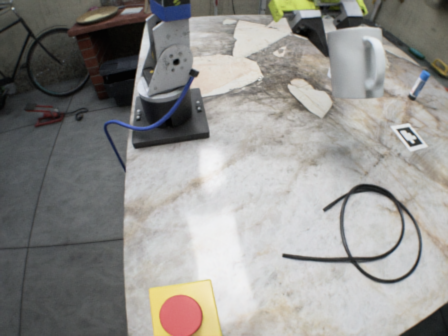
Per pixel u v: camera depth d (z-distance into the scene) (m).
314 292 0.265
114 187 1.382
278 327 0.241
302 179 0.370
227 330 0.239
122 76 1.760
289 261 0.291
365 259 0.280
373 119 0.474
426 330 0.851
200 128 0.412
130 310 0.247
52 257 1.084
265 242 0.307
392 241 0.303
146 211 0.330
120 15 1.450
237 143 0.414
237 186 0.360
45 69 1.984
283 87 0.526
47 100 1.953
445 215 0.326
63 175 1.422
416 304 0.242
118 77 1.756
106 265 1.093
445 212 0.330
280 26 0.786
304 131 0.438
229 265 0.288
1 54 1.658
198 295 0.217
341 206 0.341
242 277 0.279
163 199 0.343
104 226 1.224
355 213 0.333
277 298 0.262
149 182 0.360
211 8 1.959
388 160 0.401
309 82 0.547
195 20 0.798
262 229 0.319
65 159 1.506
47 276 1.016
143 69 0.374
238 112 0.464
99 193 1.352
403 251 0.292
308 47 0.680
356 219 0.327
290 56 0.629
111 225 1.231
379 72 0.230
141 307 0.250
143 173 0.370
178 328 0.177
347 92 0.287
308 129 0.442
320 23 0.292
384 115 0.487
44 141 1.613
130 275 0.273
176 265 0.285
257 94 0.504
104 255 1.124
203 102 0.482
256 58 0.609
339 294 0.262
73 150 1.558
